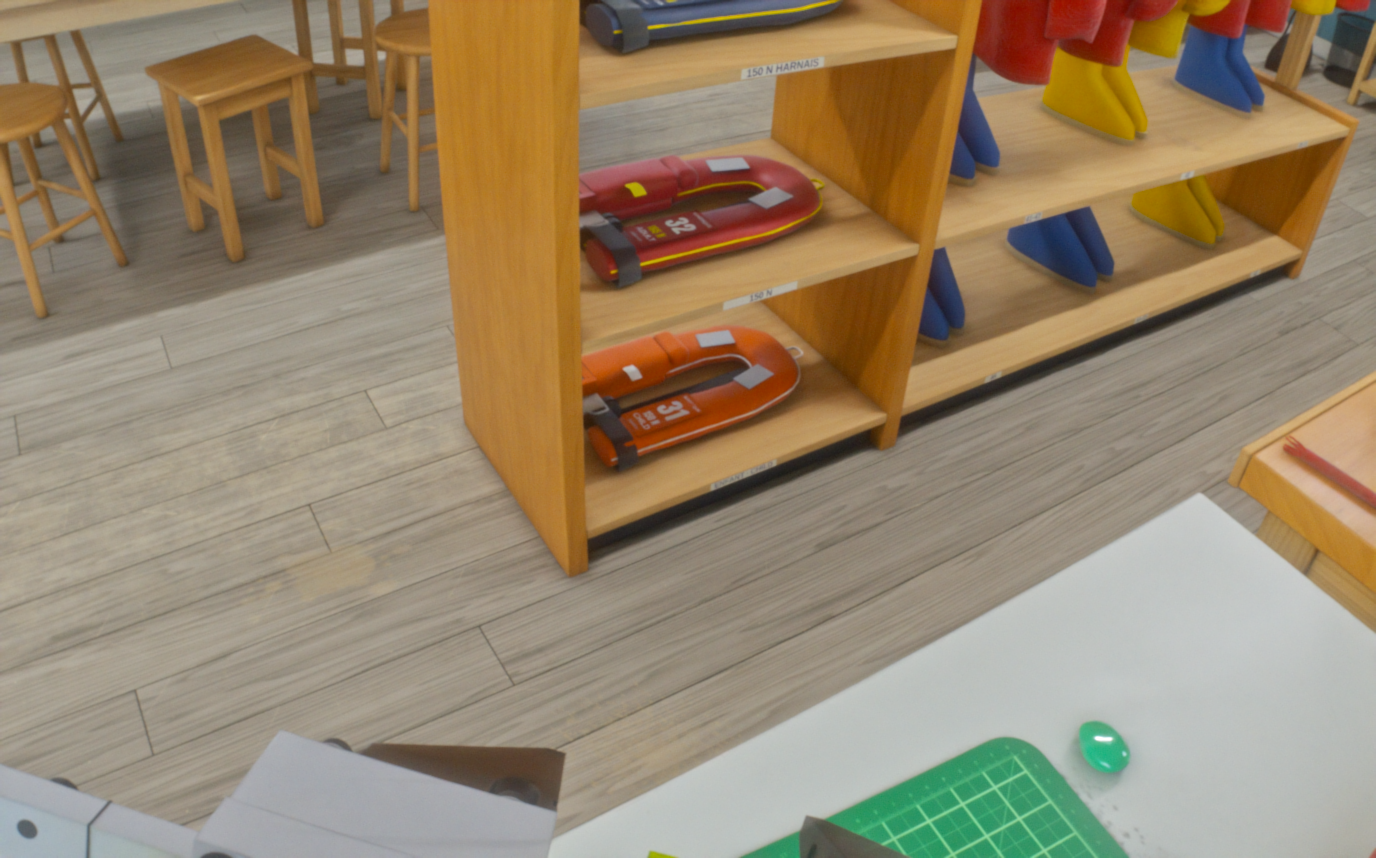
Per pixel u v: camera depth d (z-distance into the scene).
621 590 1.953
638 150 3.319
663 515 2.083
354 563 1.918
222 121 3.234
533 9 1.365
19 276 2.478
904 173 1.999
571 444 1.774
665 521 2.096
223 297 2.503
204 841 0.116
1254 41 5.098
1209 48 2.774
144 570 1.830
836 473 2.266
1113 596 0.804
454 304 2.050
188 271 2.572
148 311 2.426
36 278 2.312
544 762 0.197
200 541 1.904
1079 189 2.298
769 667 1.858
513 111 1.520
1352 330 2.991
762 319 2.493
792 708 1.797
